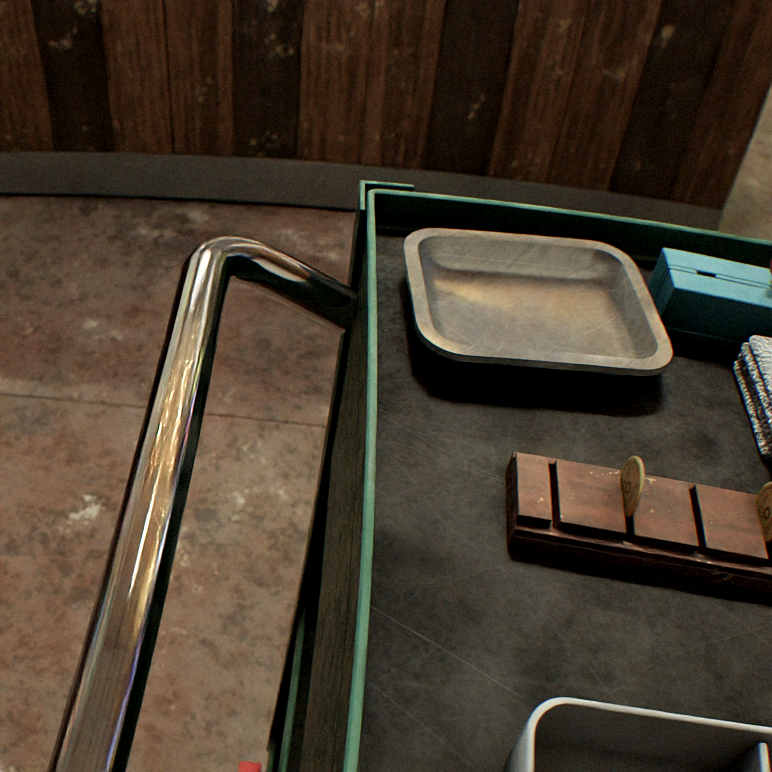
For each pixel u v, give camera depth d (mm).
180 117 1791
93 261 1863
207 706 1179
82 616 1305
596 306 368
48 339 1718
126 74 1740
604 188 1583
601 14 1309
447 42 1469
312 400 1507
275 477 1412
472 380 353
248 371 1576
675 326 345
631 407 329
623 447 317
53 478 1486
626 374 321
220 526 1368
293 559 1306
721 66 1283
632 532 276
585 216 383
